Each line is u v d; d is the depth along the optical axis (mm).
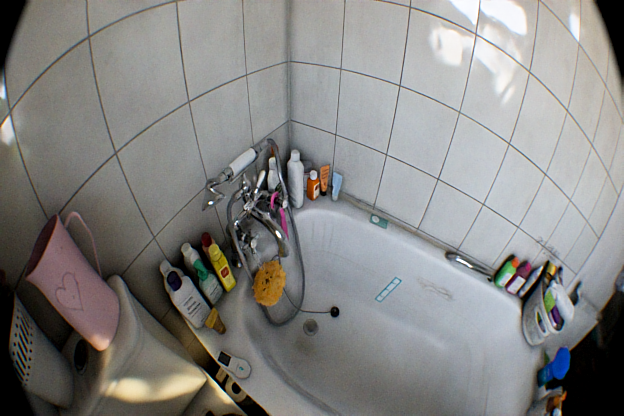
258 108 609
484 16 256
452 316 662
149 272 374
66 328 118
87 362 117
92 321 138
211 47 375
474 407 385
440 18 341
